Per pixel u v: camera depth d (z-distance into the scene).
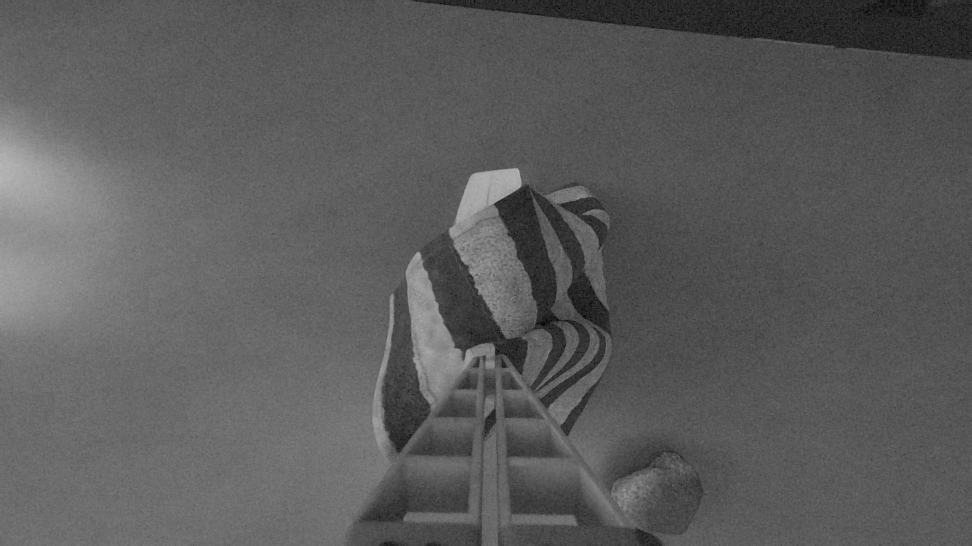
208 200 0.373
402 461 0.077
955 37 0.333
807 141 0.353
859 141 0.351
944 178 0.345
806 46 0.362
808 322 0.337
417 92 0.374
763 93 0.359
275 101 0.380
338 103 0.377
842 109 0.355
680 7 0.344
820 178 0.349
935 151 0.347
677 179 0.355
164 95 0.386
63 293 0.369
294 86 0.381
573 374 0.278
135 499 0.347
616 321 0.344
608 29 0.372
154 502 0.346
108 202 0.377
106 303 0.367
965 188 0.343
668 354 0.340
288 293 0.360
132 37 0.393
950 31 0.328
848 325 0.336
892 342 0.333
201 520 0.343
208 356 0.357
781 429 0.330
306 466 0.343
